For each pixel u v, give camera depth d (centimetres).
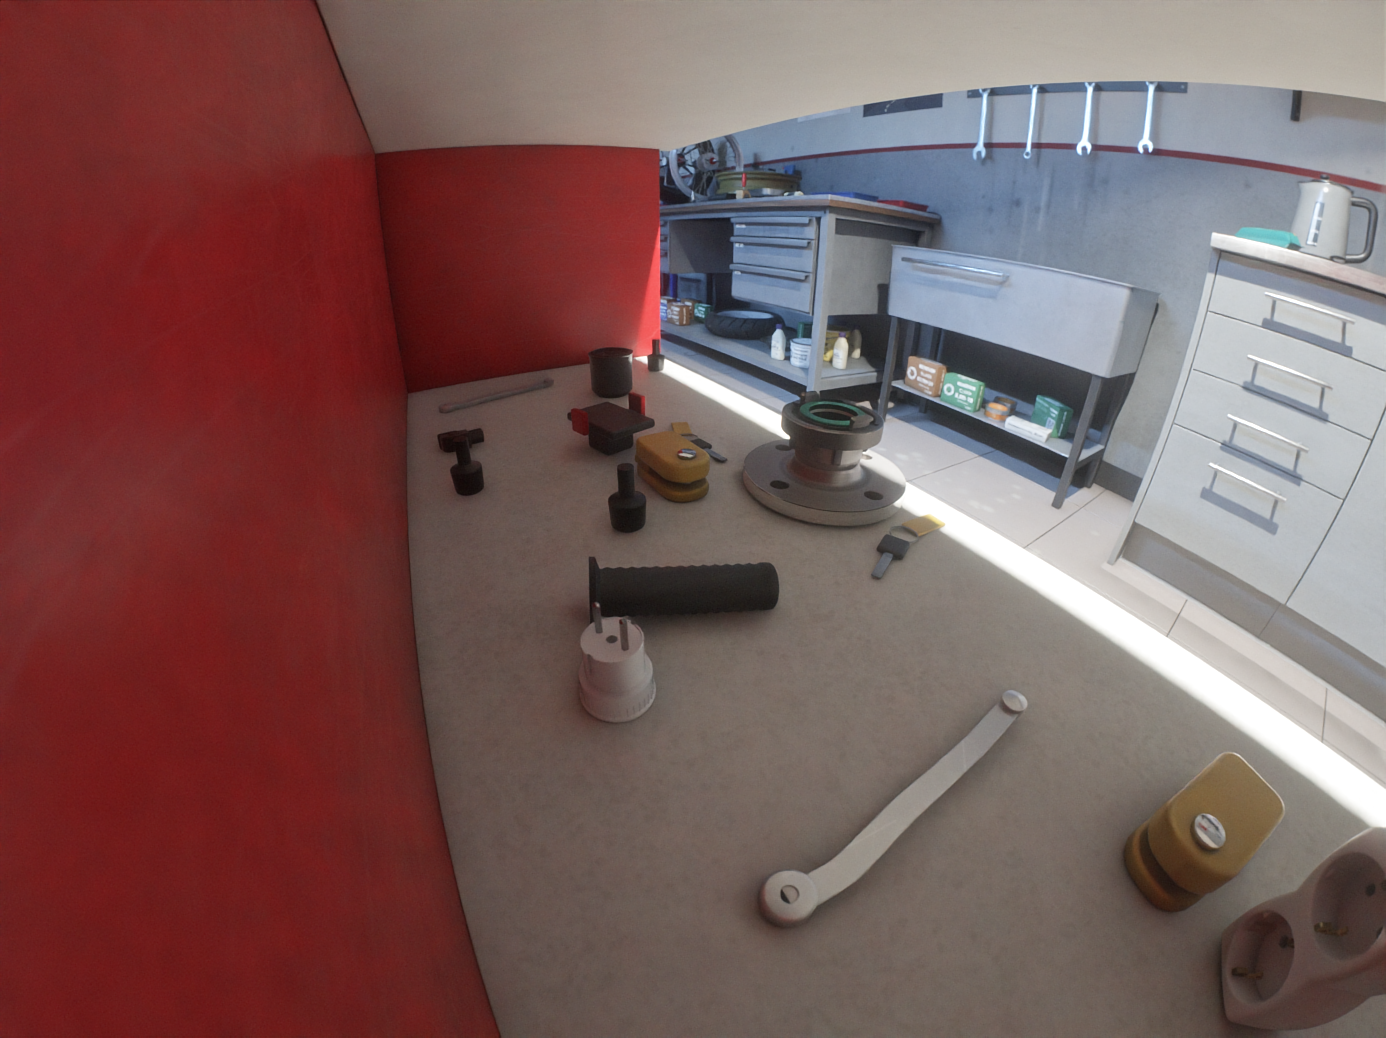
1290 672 69.3
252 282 11.6
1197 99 86.3
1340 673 59.6
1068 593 33.6
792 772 22.6
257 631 8.7
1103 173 123.0
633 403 57.8
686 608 31.4
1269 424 70.2
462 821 19.7
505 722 25.0
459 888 16.8
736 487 49.3
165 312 6.7
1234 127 80.3
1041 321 130.2
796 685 27.7
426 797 18.5
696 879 17.9
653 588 30.9
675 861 18.7
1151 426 133.2
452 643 30.1
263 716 7.8
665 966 14.6
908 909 16.0
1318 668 64.8
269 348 12.9
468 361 81.7
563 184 75.9
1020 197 153.7
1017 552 38.9
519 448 57.5
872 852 17.8
